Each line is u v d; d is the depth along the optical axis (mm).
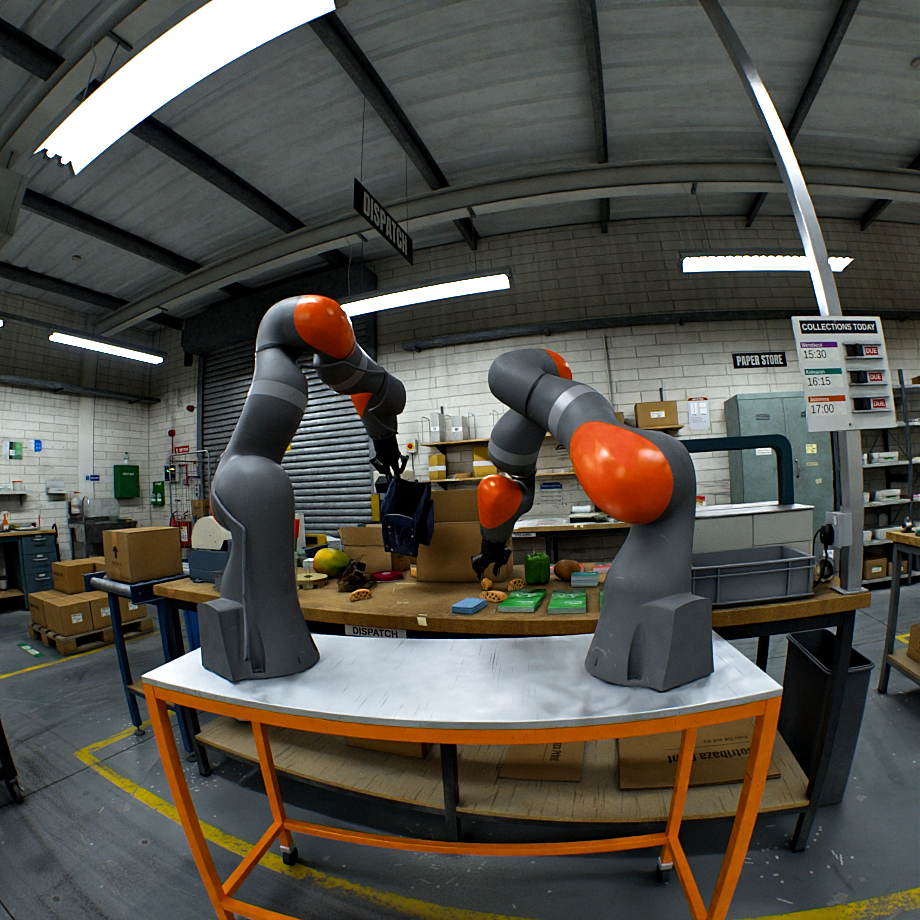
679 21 1710
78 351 5049
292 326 1003
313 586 1667
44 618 2840
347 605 1382
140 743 1739
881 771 1033
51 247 3392
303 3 988
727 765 1168
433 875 1105
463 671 878
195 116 2361
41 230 3070
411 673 878
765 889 771
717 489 3958
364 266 4818
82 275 4115
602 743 1518
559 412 952
